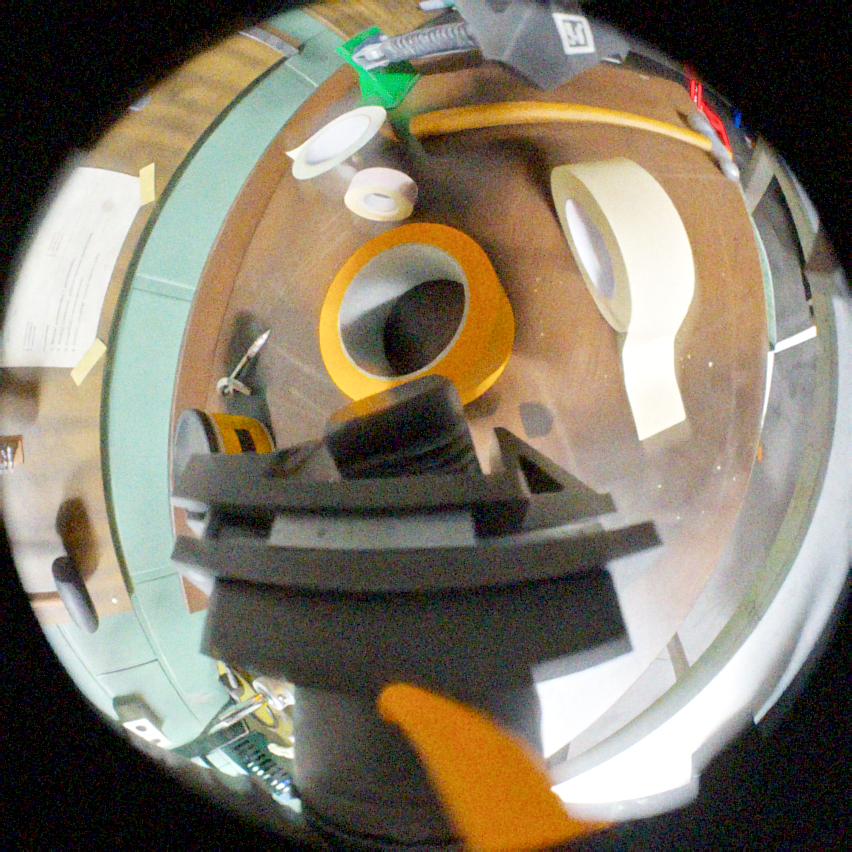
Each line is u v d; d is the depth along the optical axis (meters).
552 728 0.162
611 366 0.162
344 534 0.055
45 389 0.098
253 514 0.060
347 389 0.172
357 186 0.170
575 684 0.161
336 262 0.241
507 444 0.108
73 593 0.091
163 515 0.303
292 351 0.259
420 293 0.209
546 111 0.142
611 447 0.163
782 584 0.081
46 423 0.105
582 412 0.170
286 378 0.261
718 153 0.078
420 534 0.055
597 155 0.149
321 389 0.244
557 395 0.175
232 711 0.157
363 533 0.056
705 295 0.131
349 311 0.182
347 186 0.219
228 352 0.307
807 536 0.072
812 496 0.080
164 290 0.236
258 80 0.143
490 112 0.160
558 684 0.166
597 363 0.165
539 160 0.169
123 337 0.203
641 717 0.145
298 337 0.256
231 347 0.304
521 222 0.179
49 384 0.104
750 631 0.091
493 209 0.187
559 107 0.135
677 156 0.115
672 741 0.089
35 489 0.082
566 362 0.173
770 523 0.582
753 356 0.116
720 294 0.125
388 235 0.162
